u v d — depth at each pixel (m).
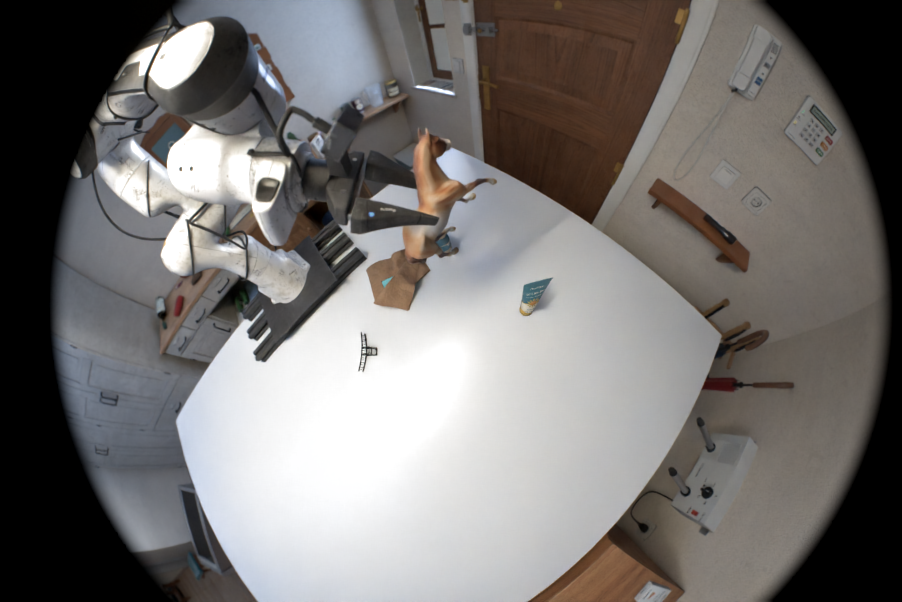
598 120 0.695
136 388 0.546
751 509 0.262
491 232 0.671
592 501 0.382
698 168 0.526
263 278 0.490
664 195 0.640
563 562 0.330
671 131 0.516
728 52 0.195
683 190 0.627
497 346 0.543
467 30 0.658
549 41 0.550
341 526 0.394
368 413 0.506
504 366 0.523
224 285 0.972
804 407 0.282
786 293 0.443
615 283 0.573
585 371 0.498
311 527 0.389
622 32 0.372
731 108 0.308
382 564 0.353
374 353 0.563
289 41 0.637
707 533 0.337
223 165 0.139
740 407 0.581
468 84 0.954
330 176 0.213
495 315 0.572
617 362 0.496
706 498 0.409
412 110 1.470
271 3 0.384
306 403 0.524
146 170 0.149
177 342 0.822
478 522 0.392
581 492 0.395
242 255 0.409
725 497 0.361
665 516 0.542
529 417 0.474
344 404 0.518
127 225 0.473
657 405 0.442
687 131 0.473
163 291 0.864
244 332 0.632
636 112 0.562
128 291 0.606
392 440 0.478
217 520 0.361
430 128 1.518
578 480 0.406
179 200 0.236
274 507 0.406
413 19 0.828
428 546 0.373
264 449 0.475
